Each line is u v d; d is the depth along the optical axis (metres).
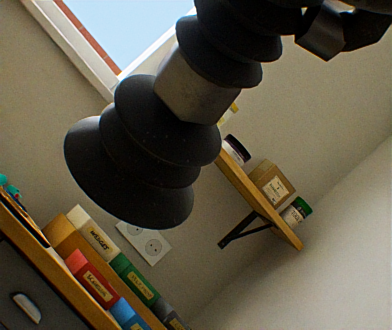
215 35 0.163
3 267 2.522
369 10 0.147
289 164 3.326
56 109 3.086
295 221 3.200
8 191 2.957
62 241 2.827
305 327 2.877
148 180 0.177
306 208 3.201
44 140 3.092
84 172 0.179
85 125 0.187
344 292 2.884
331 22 0.165
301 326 2.893
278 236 3.302
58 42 3.026
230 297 3.271
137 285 2.931
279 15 0.161
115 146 0.177
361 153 3.390
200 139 0.178
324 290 2.956
